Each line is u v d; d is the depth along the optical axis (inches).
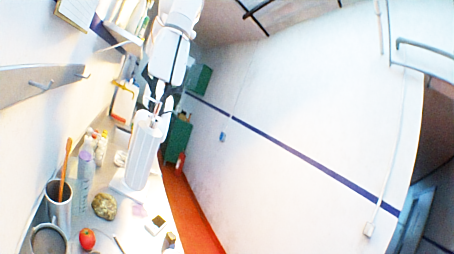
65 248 7.00
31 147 5.85
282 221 54.12
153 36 24.36
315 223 44.44
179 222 78.90
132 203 23.82
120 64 49.67
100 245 13.16
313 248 42.09
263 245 56.92
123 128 49.48
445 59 14.15
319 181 47.63
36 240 4.58
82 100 19.05
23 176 4.55
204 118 123.70
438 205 35.53
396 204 25.55
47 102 7.93
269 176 64.57
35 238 4.57
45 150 8.65
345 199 39.00
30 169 5.73
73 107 15.55
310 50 62.73
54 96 9.18
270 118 72.33
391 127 31.44
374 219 29.93
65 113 13.01
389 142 31.31
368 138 37.33
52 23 5.50
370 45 40.33
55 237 6.76
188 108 157.87
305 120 57.86
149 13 44.22
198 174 109.44
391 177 28.78
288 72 70.25
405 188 24.30
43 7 3.73
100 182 21.89
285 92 69.01
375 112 36.66
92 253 9.59
